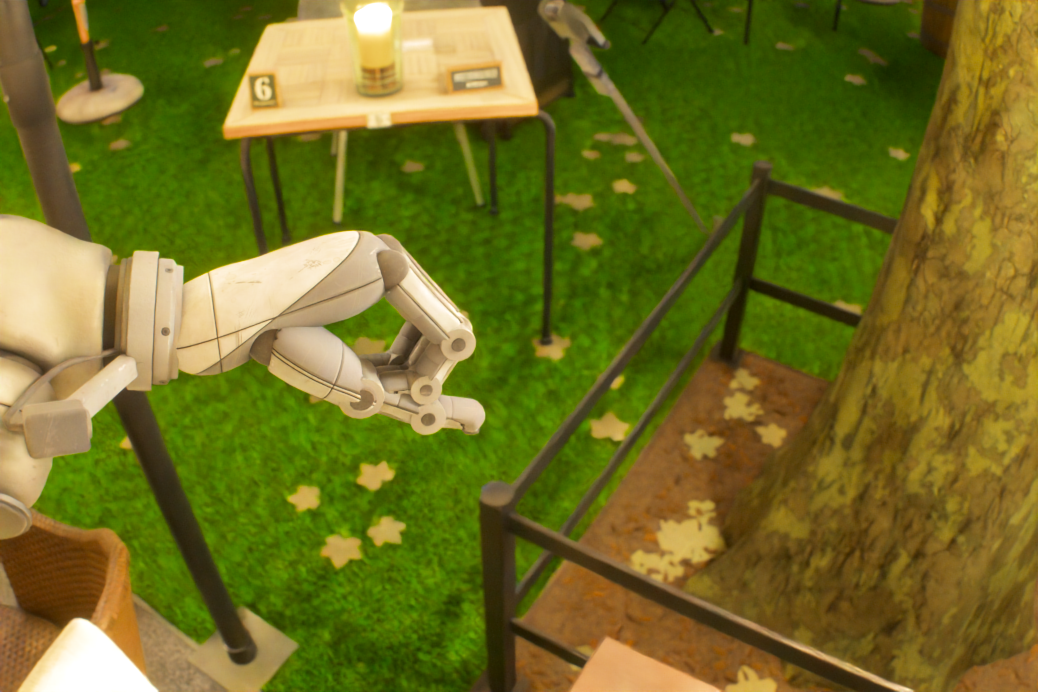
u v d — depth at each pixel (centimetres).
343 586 179.0
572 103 360.7
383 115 185.0
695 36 426.1
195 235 287.0
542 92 342.5
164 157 333.0
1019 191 98.8
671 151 325.4
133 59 427.0
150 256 37.6
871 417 134.7
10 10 78.0
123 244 282.3
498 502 118.9
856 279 261.9
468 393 225.3
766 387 221.6
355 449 210.1
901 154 326.2
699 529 187.1
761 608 163.0
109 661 81.0
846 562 145.0
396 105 187.4
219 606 149.5
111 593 88.3
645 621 169.5
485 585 133.9
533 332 243.8
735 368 227.0
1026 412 111.6
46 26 495.4
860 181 309.8
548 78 342.9
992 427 115.4
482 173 313.4
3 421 30.0
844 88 380.4
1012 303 105.5
